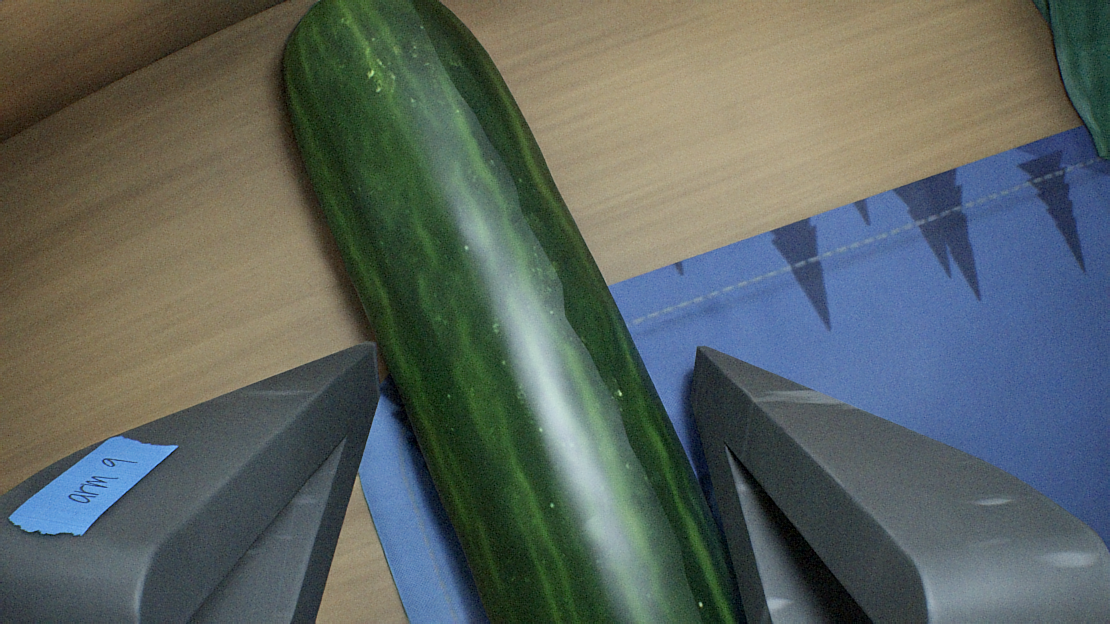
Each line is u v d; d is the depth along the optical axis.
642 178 0.174
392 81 0.135
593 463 0.128
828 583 0.114
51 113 0.175
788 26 0.177
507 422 0.131
